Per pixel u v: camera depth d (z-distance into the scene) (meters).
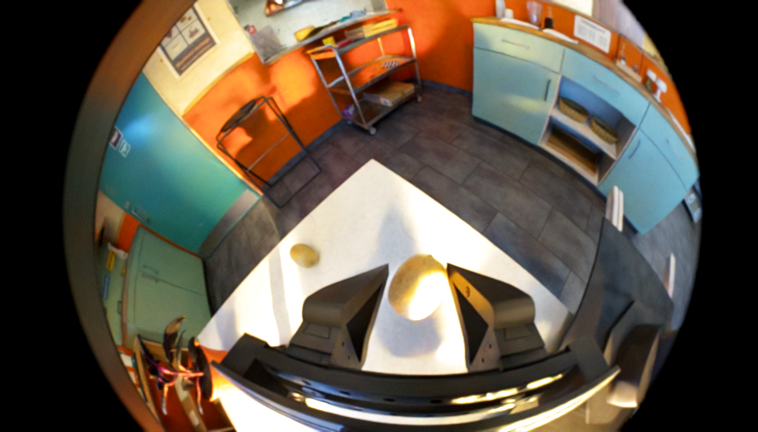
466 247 0.266
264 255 1.323
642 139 0.264
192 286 1.091
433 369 0.195
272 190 1.687
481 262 0.249
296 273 0.319
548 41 0.458
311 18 3.098
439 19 1.102
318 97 1.522
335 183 1.475
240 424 0.163
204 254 1.448
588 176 0.801
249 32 2.412
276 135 1.480
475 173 1.186
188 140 0.889
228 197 1.407
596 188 0.794
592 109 0.668
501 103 1.054
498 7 0.601
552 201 0.929
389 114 1.776
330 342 0.060
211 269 1.441
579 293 0.629
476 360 0.065
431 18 1.140
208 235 1.406
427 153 1.380
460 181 1.187
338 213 0.360
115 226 0.511
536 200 0.970
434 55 1.514
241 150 1.322
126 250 0.662
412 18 1.257
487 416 0.134
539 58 0.587
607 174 0.634
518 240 0.902
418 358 0.208
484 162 1.209
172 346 0.140
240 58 0.854
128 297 0.366
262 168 1.565
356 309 0.081
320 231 0.350
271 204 1.588
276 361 0.050
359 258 0.304
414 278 0.116
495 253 0.249
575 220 0.818
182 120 0.778
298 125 1.570
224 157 1.237
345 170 1.518
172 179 0.912
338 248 0.323
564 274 0.717
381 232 0.316
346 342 0.069
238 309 0.311
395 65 1.341
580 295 0.621
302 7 2.715
